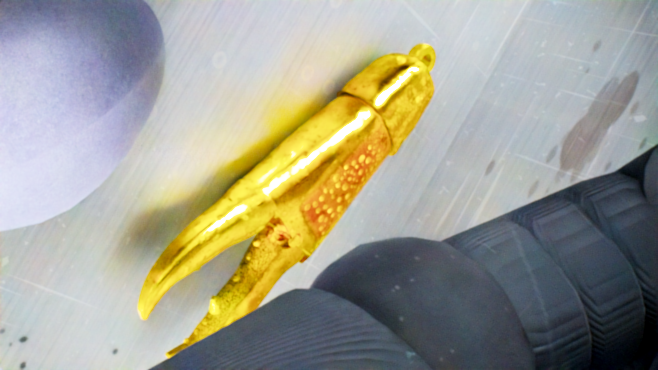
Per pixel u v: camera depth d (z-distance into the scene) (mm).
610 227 78
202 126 271
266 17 273
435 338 67
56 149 173
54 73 171
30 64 169
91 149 180
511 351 68
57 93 171
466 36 335
